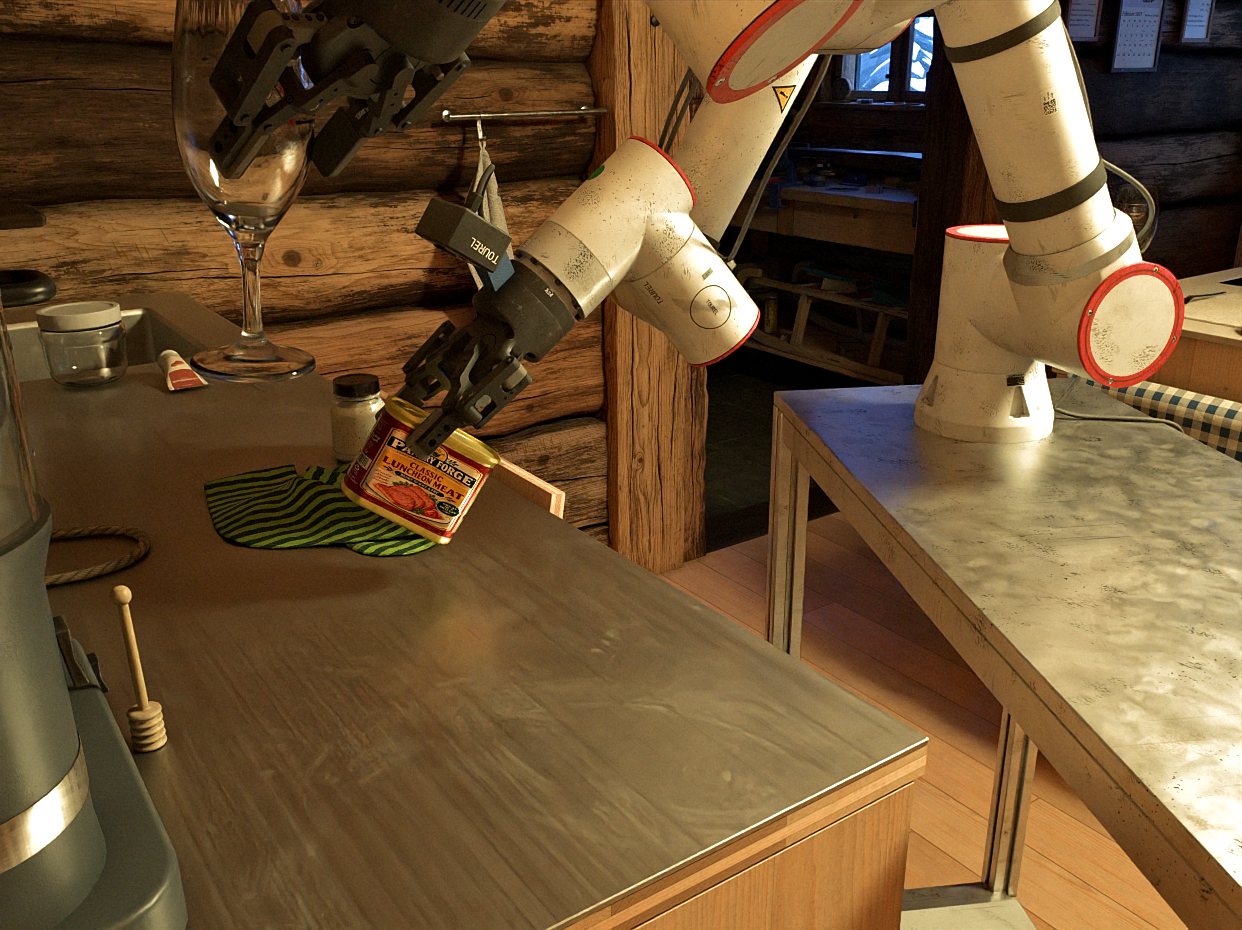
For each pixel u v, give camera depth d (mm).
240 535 981
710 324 922
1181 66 3832
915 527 945
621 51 2473
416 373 894
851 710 714
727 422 4284
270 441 1249
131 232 2081
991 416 1147
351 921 541
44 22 1914
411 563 935
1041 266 980
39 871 469
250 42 494
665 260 890
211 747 683
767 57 443
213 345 1695
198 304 1999
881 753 669
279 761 668
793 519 1376
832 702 723
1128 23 3563
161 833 537
